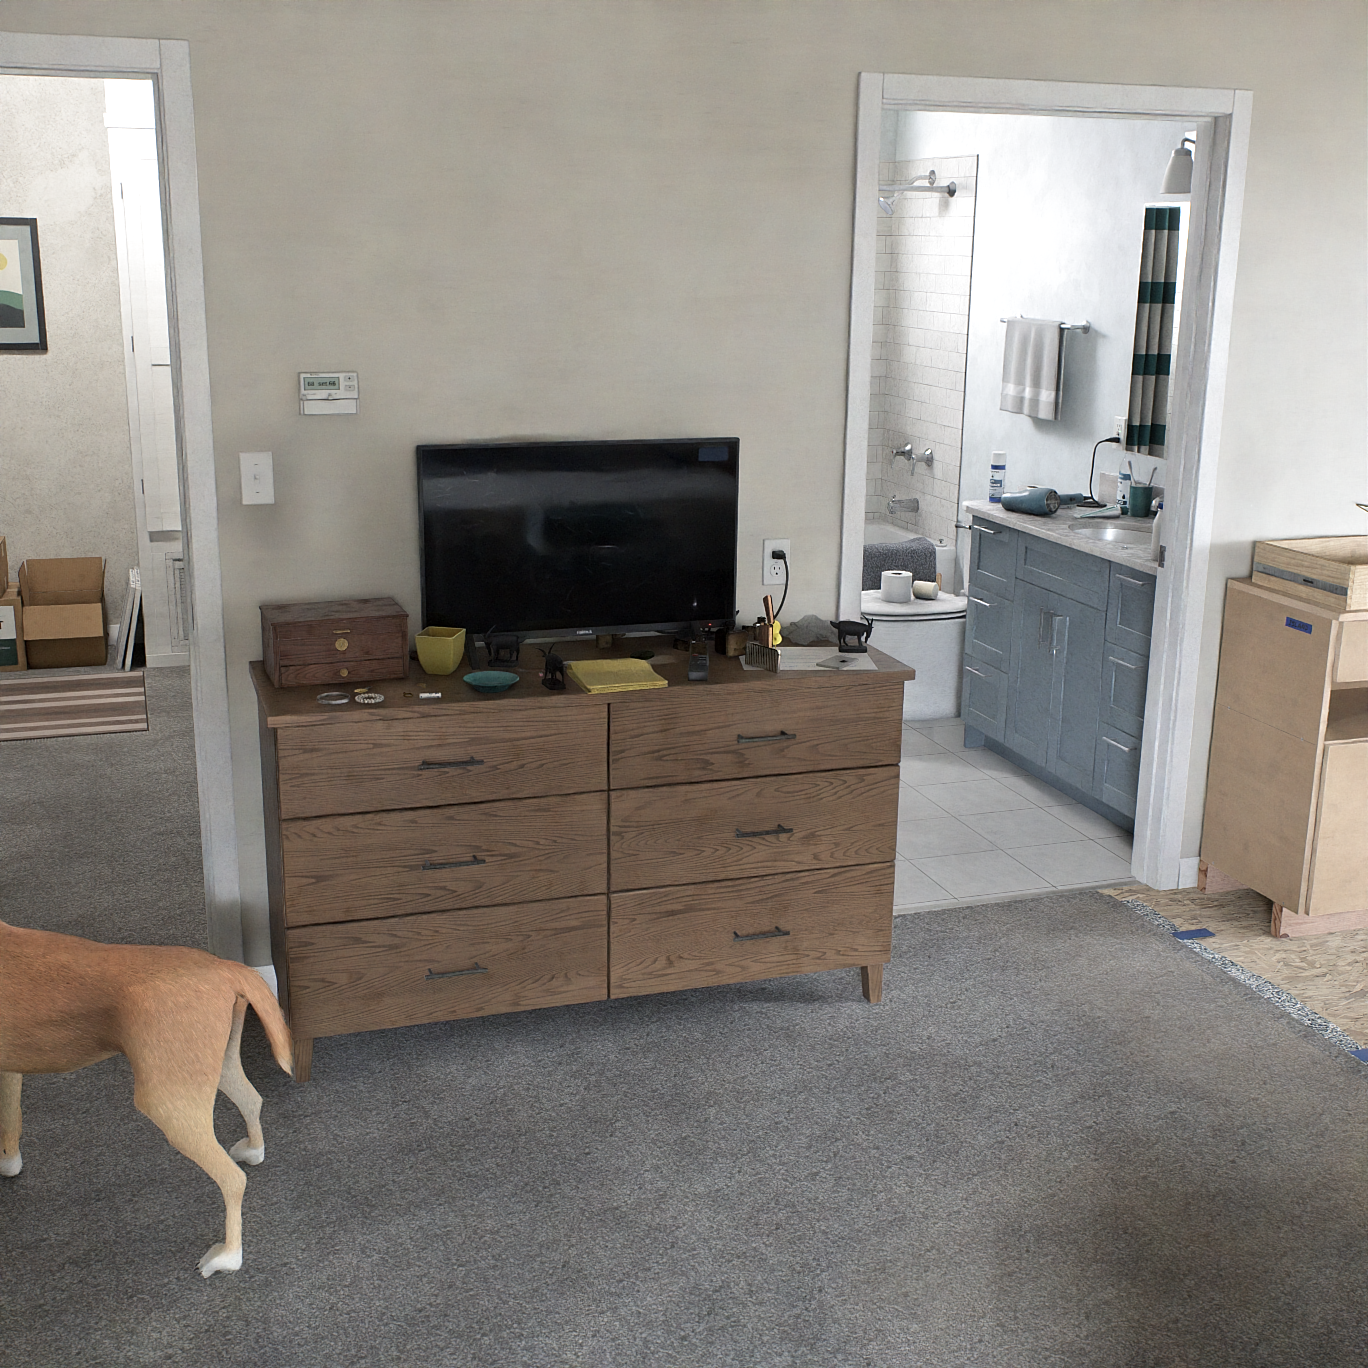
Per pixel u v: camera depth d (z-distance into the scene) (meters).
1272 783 4.346
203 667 3.692
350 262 3.588
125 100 6.348
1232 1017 3.920
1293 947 4.314
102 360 6.979
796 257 3.896
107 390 7.014
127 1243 2.989
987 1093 3.556
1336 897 4.284
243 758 3.785
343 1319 2.789
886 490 7.585
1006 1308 2.842
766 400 3.962
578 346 3.788
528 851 3.558
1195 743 4.603
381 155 3.553
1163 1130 3.418
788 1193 3.174
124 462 7.107
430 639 3.580
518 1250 2.984
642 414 3.875
